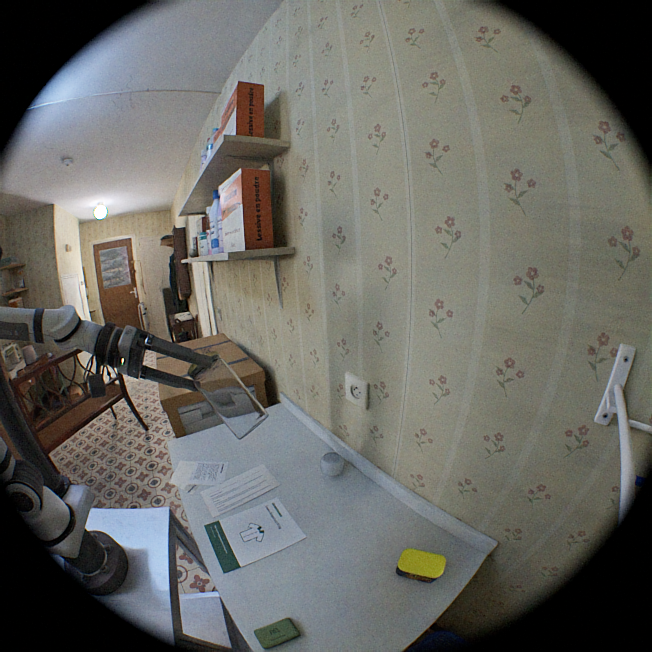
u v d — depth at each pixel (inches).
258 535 17.57
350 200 20.00
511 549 11.32
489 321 12.99
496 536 12.69
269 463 27.27
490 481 13.56
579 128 5.80
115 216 139.92
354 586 12.62
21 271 66.19
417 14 8.92
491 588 12.06
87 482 46.12
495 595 11.47
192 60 28.79
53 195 63.19
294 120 23.48
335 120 18.84
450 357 15.60
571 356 9.08
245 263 42.42
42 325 8.71
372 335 21.30
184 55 26.55
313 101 20.32
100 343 10.91
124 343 11.56
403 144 14.61
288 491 23.19
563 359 9.48
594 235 7.11
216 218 36.17
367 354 22.26
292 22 18.70
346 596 11.77
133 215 149.54
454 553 13.90
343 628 8.98
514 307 11.58
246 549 15.94
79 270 115.01
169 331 168.88
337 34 14.89
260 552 15.78
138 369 12.99
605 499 6.21
